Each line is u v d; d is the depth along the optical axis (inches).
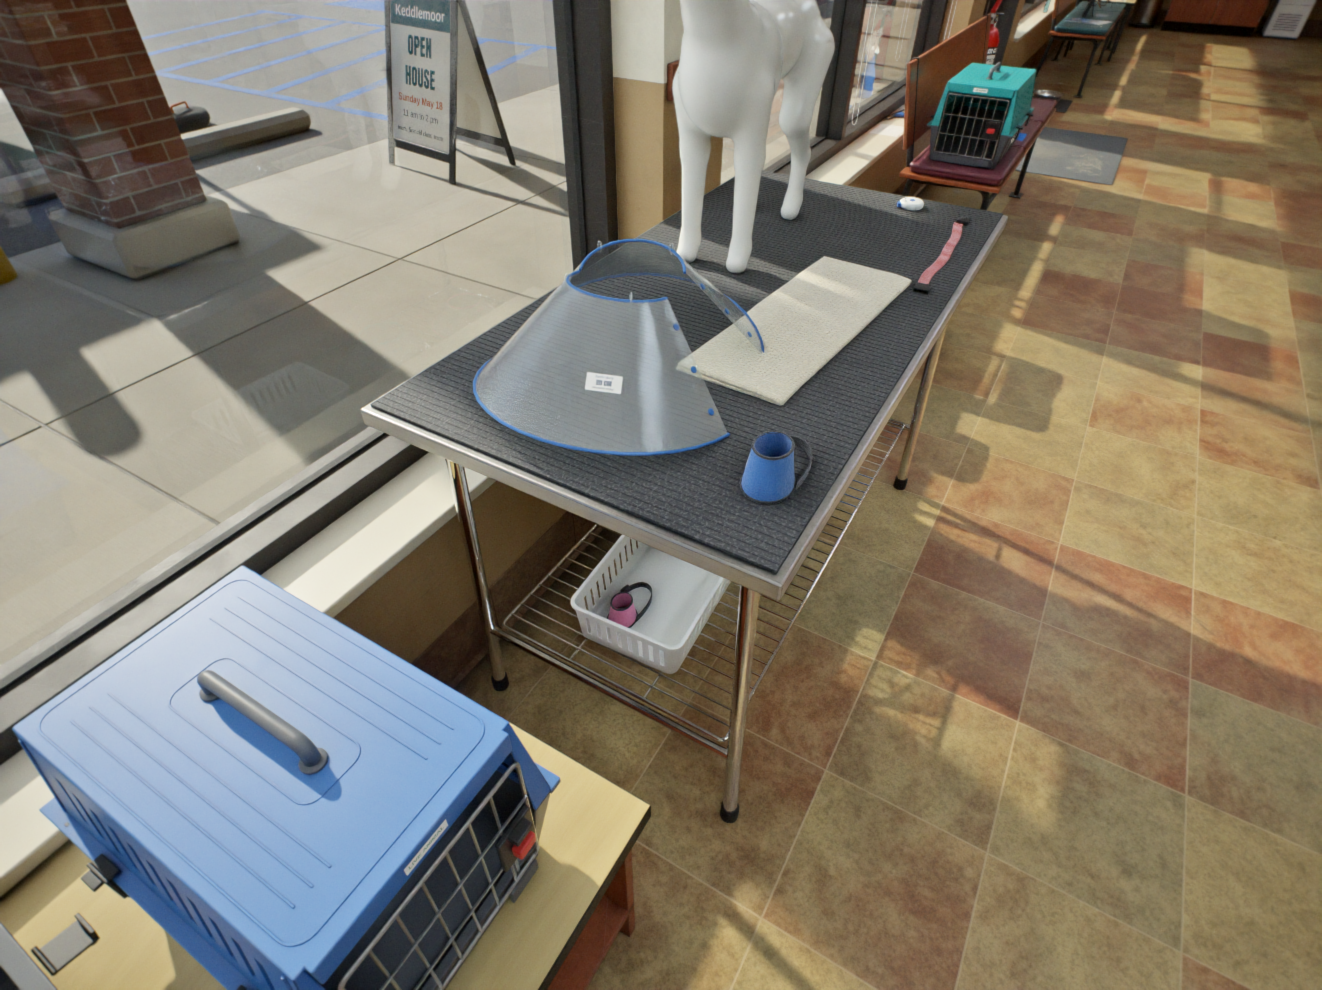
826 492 34.48
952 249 56.63
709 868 49.84
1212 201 151.77
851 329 46.17
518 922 32.32
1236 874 49.76
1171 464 84.20
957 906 48.10
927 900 48.37
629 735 57.46
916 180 116.35
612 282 51.97
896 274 52.17
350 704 28.27
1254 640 64.93
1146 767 55.65
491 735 27.28
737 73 43.49
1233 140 186.39
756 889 48.83
